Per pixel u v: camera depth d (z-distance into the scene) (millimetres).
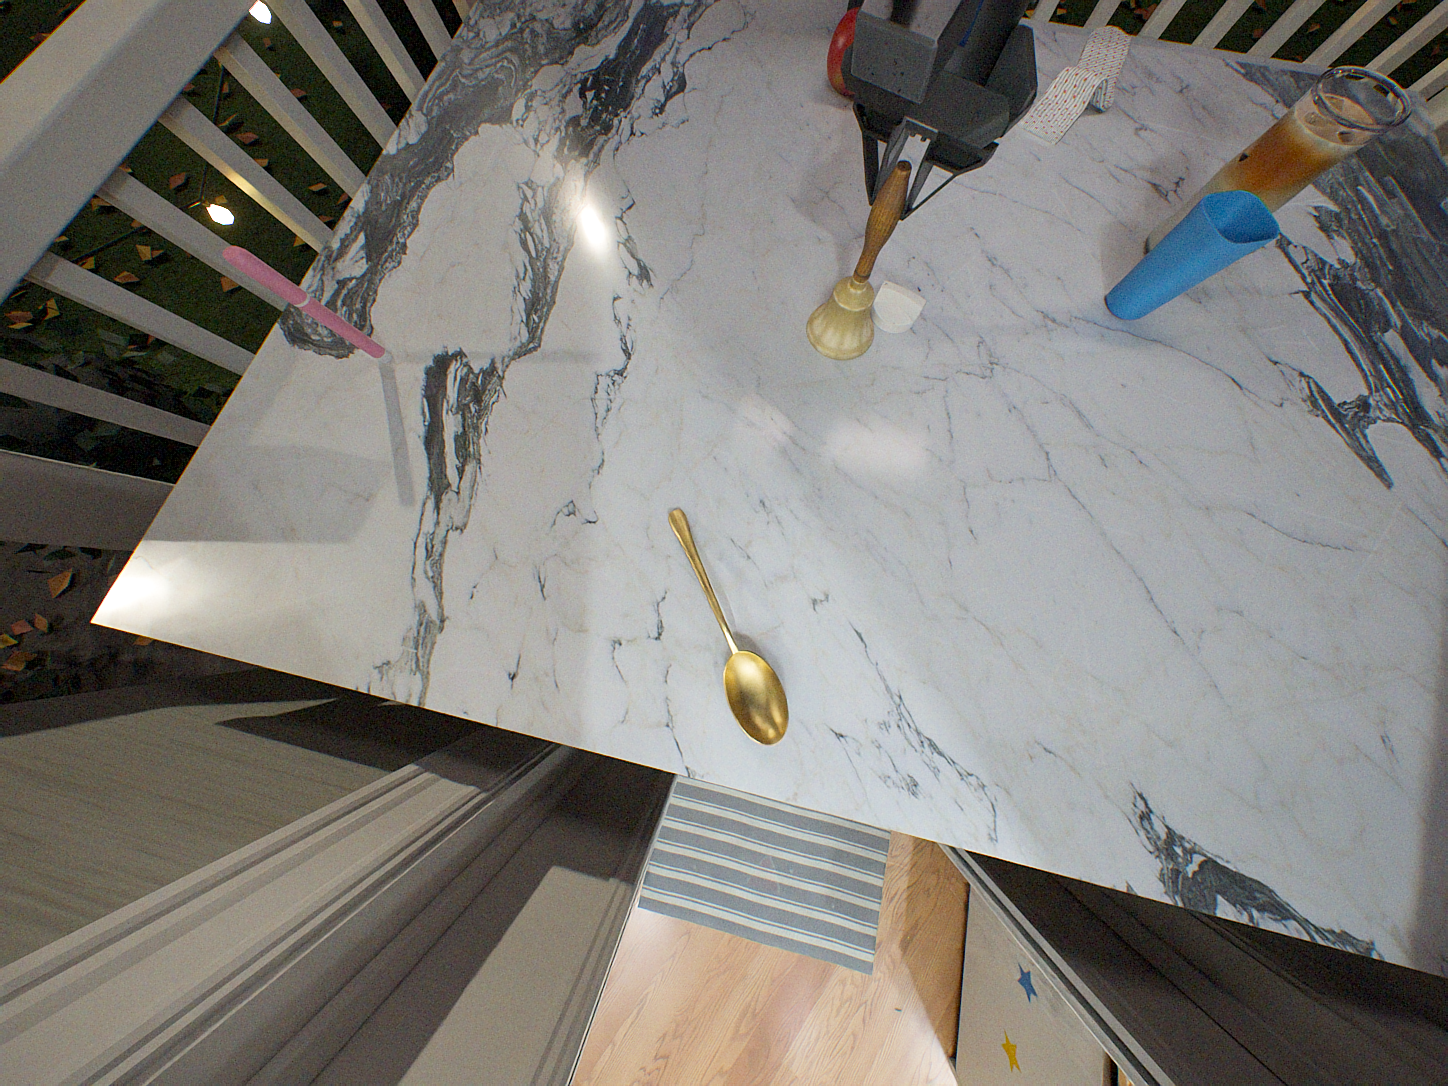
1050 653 330
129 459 1001
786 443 375
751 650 329
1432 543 356
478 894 365
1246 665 329
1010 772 309
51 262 356
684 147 467
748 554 349
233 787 312
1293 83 503
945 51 155
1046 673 326
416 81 612
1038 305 416
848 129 476
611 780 618
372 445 372
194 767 323
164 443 1043
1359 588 346
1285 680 327
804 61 505
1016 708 320
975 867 644
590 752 618
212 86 1683
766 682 318
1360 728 318
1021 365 398
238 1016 183
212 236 446
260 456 368
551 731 313
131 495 417
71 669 1110
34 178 329
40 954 170
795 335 404
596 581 342
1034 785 307
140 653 1122
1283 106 492
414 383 388
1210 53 520
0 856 222
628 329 405
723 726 315
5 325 1387
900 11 147
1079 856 295
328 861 255
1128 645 332
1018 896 566
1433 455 377
